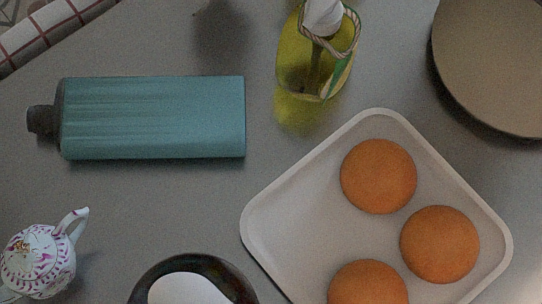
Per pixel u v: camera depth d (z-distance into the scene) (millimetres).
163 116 788
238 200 804
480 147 825
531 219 801
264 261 772
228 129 785
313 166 811
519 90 771
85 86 800
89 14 919
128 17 869
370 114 822
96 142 781
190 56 855
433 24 835
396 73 850
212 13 872
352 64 853
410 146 819
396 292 745
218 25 867
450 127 831
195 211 800
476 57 785
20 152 818
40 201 802
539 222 800
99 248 787
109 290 774
